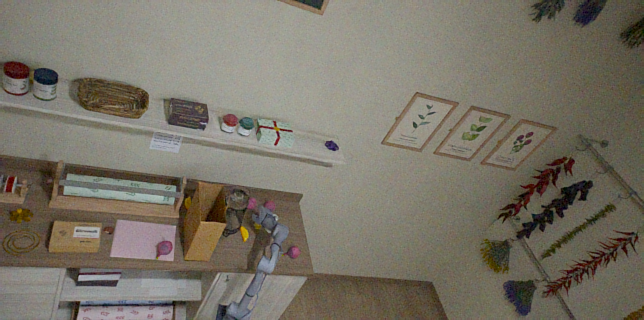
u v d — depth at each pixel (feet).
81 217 7.739
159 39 6.824
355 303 12.528
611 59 8.937
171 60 7.094
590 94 9.504
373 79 8.113
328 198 10.248
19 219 7.262
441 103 8.821
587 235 10.125
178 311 9.939
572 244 10.377
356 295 12.731
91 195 7.719
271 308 9.613
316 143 8.463
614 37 8.570
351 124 8.777
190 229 7.865
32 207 7.545
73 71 6.942
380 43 7.614
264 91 7.827
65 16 6.374
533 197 11.389
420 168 10.134
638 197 8.727
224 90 7.657
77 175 7.670
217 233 7.606
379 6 7.141
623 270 9.429
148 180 8.676
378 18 7.282
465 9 7.501
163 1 6.453
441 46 7.913
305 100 8.140
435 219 11.688
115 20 6.521
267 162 9.056
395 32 7.526
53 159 8.003
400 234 11.873
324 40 7.360
